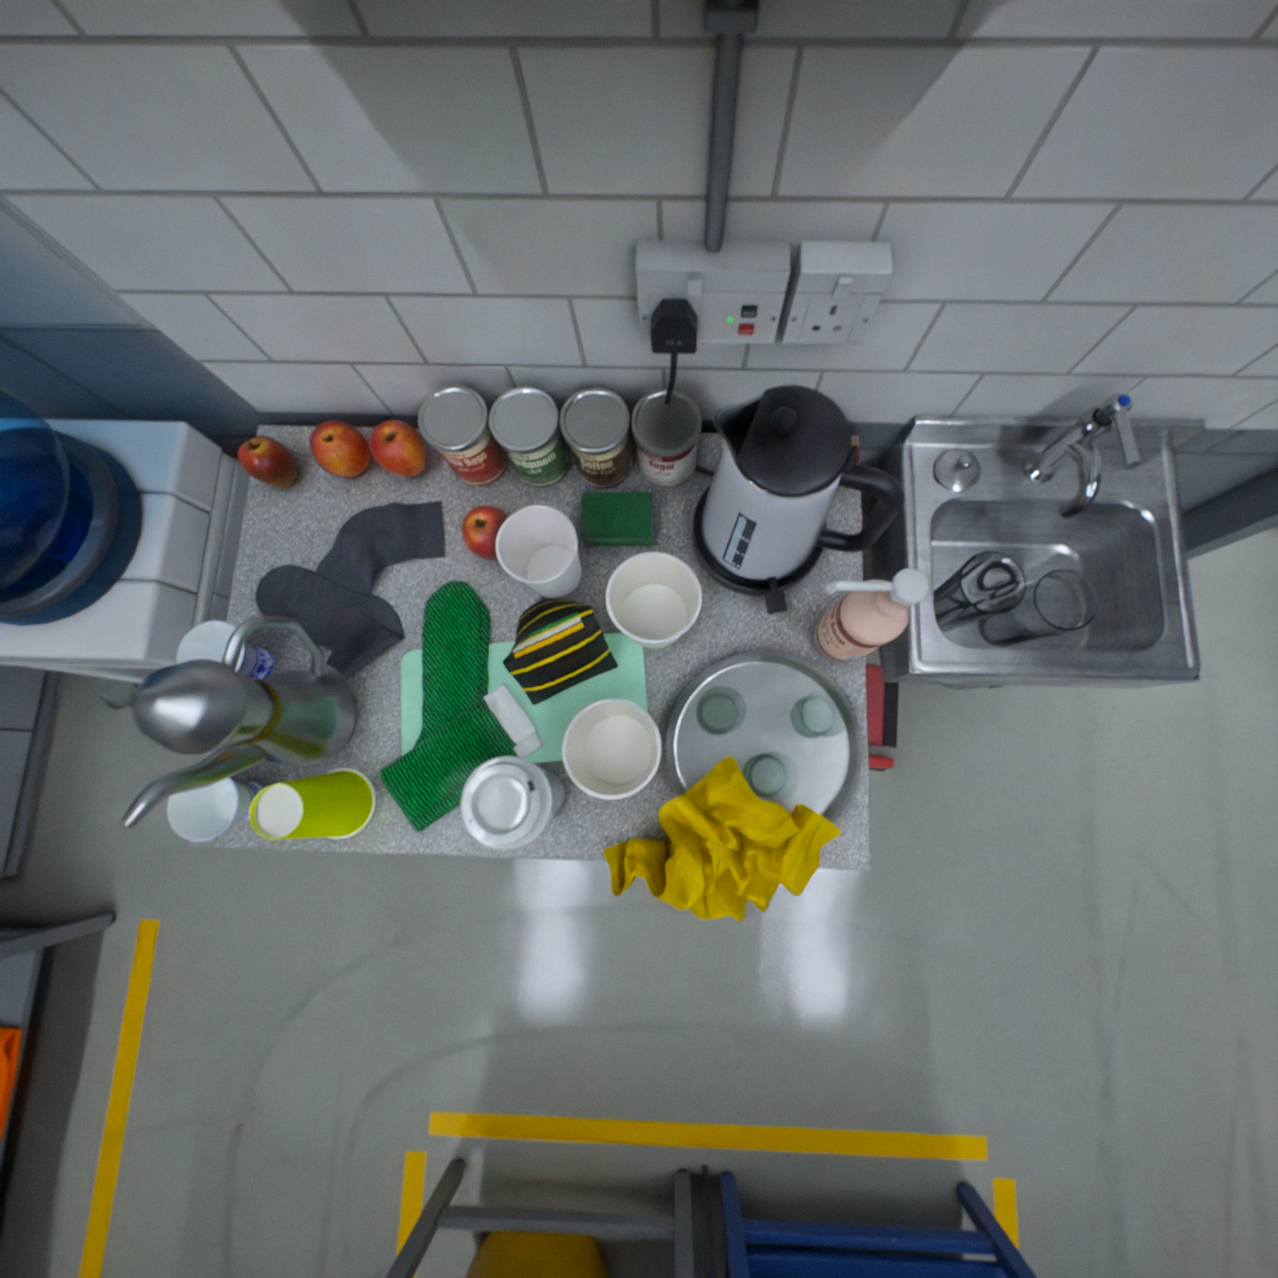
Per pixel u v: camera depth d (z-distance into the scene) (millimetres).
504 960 1490
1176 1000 1446
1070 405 697
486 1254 1291
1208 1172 1382
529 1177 1406
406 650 706
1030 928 1481
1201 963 1460
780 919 1495
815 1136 1409
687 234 486
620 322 586
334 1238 1392
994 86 374
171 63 375
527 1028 1462
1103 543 820
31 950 1329
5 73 384
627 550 723
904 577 484
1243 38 346
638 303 524
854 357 626
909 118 394
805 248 488
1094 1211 1373
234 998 1486
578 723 617
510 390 657
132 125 414
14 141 427
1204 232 470
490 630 709
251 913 1521
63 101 399
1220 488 888
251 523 738
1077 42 350
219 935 1513
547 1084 1440
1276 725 1555
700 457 742
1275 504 825
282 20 351
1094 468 654
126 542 657
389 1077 1449
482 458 688
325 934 1509
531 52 363
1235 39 346
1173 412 704
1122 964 1463
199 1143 1431
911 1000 1457
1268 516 834
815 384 673
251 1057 1462
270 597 718
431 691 680
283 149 427
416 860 1536
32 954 1327
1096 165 421
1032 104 383
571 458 745
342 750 687
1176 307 546
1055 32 346
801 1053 1441
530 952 1492
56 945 1516
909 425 741
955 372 645
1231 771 1537
